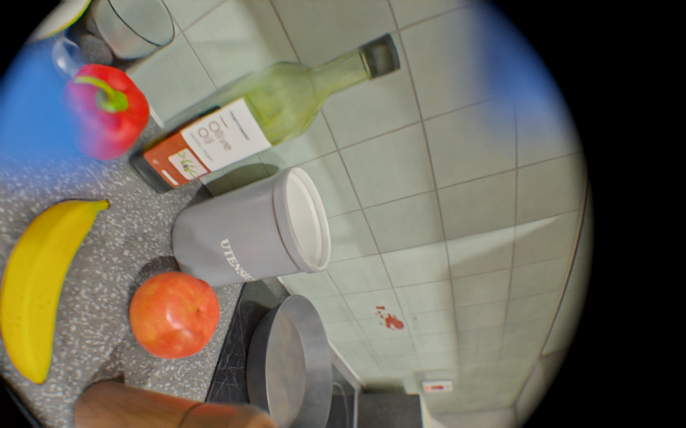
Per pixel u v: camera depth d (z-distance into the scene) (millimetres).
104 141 219
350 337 658
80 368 206
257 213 273
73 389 196
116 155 246
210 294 264
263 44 271
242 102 227
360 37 251
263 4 245
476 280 447
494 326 530
